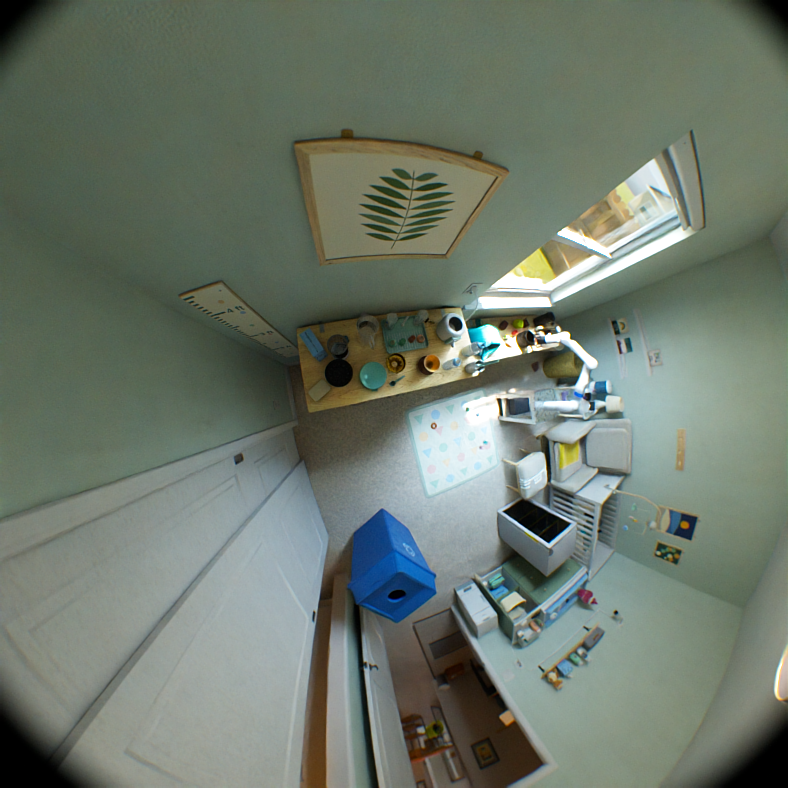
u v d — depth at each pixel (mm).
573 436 1711
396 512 1789
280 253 448
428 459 1923
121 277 228
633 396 1466
